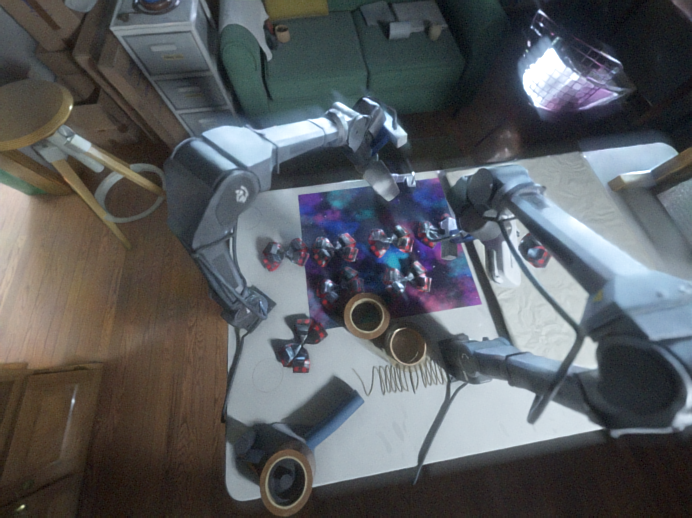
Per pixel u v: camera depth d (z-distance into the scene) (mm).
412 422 525
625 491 1075
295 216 701
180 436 1127
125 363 1233
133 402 1173
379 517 1034
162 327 1297
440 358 571
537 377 306
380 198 724
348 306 563
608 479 1089
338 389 546
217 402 1177
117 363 1233
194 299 1351
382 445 510
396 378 553
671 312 187
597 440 1140
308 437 480
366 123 452
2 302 1334
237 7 1240
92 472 1077
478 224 406
